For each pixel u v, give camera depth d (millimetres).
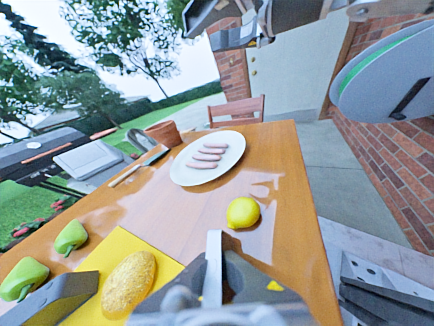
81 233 260
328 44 1073
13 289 184
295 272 139
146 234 236
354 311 190
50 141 1038
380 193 705
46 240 304
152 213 276
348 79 472
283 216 192
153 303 72
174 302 62
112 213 317
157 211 277
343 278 247
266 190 240
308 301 121
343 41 1031
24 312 136
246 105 753
